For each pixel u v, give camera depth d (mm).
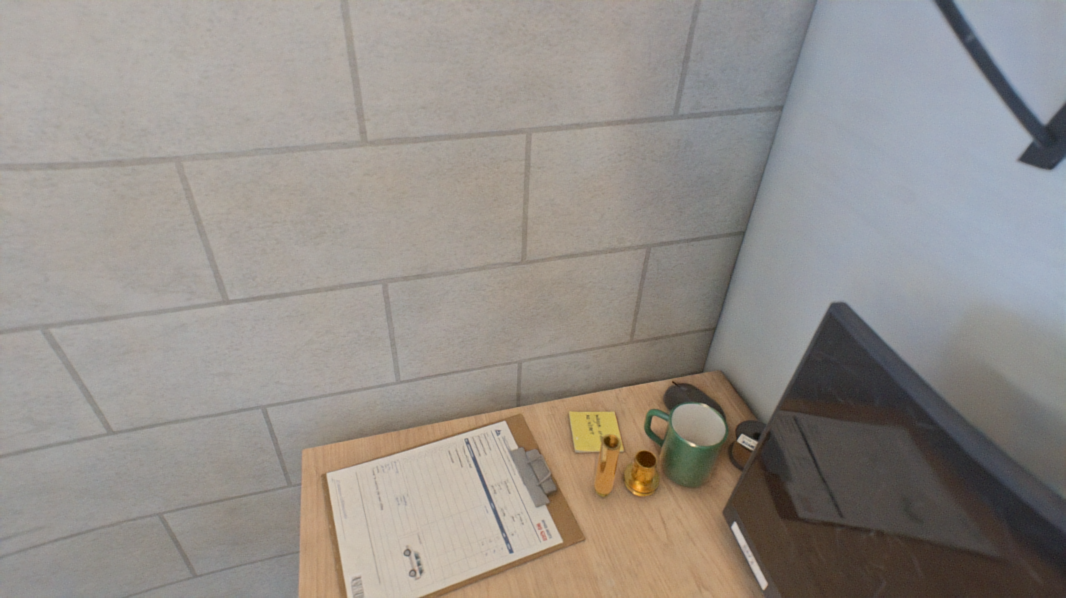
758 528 672
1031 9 551
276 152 686
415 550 787
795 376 607
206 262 745
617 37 710
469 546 793
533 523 821
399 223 782
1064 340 553
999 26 569
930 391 468
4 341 742
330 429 976
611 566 781
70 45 581
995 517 422
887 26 664
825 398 565
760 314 949
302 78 646
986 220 590
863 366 519
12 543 939
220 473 970
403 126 706
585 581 764
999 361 599
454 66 680
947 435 446
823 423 568
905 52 647
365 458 902
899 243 682
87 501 930
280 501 1050
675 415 880
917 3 632
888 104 672
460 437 931
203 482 972
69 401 815
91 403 825
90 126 623
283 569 1172
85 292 728
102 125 625
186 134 650
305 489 858
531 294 916
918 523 473
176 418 879
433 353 936
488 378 1003
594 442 931
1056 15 539
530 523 821
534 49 693
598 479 839
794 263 856
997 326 595
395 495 849
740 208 922
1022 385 586
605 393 1017
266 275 777
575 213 846
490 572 767
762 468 663
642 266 941
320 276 799
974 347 618
